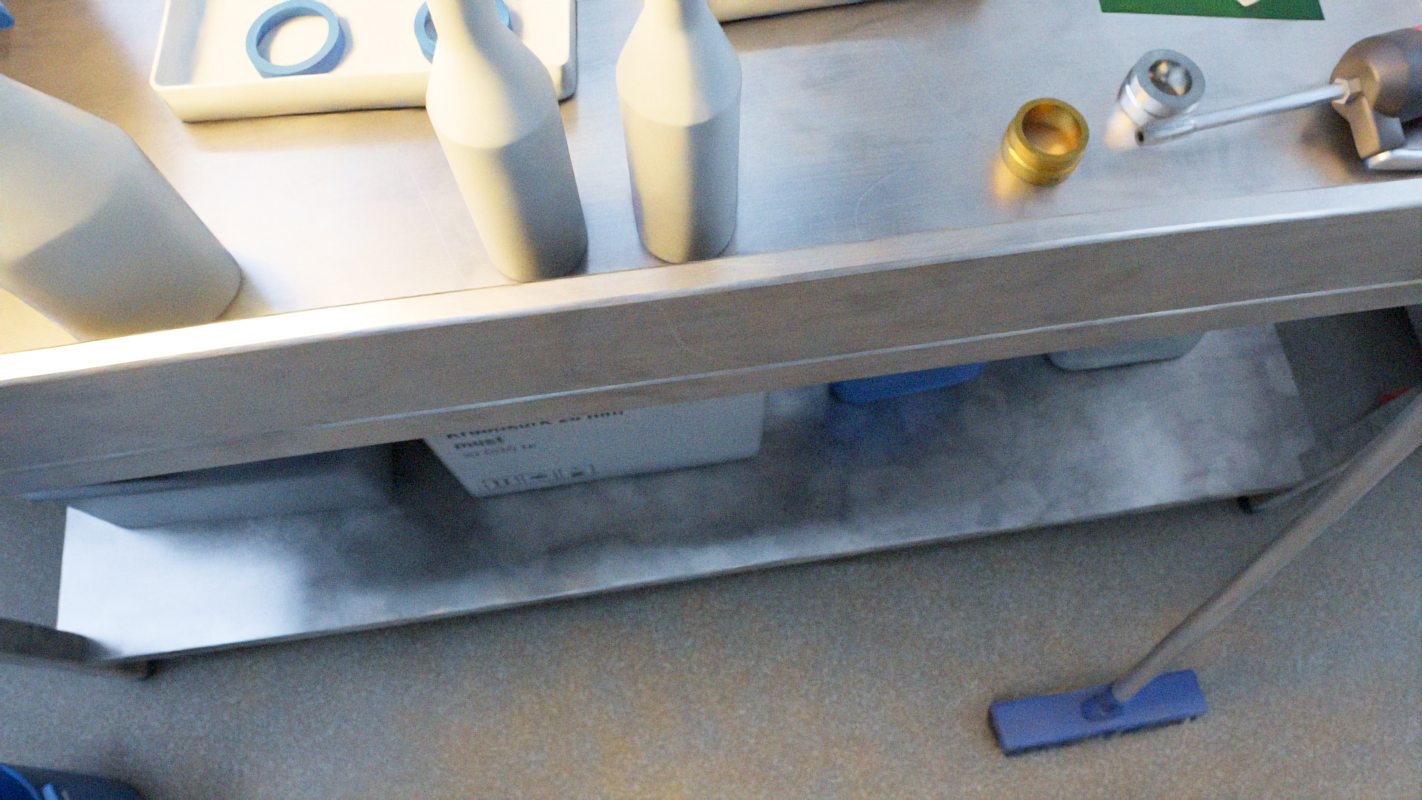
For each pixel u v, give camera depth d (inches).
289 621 46.62
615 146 23.06
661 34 15.97
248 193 22.35
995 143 23.38
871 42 24.38
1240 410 51.92
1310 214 18.34
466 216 22.26
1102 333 22.41
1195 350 53.13
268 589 47.13
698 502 49.27
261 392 18.36
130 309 19.04
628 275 17.39
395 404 19.88
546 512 48.88
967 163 23.15
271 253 21.80
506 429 40.78
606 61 23.95
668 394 21.71
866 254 17.67
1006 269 18.46
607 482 49.53
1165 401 51.98
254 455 21.24
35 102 15.45
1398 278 22.00
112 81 23.46
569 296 17.20
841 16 24.66
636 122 17.53
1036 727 50.09
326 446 21.42
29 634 42.11
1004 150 23.02
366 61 23.62
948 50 24.36
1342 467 48.51
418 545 48.12
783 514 49.17
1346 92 22.76
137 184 17.25
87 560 47.33
